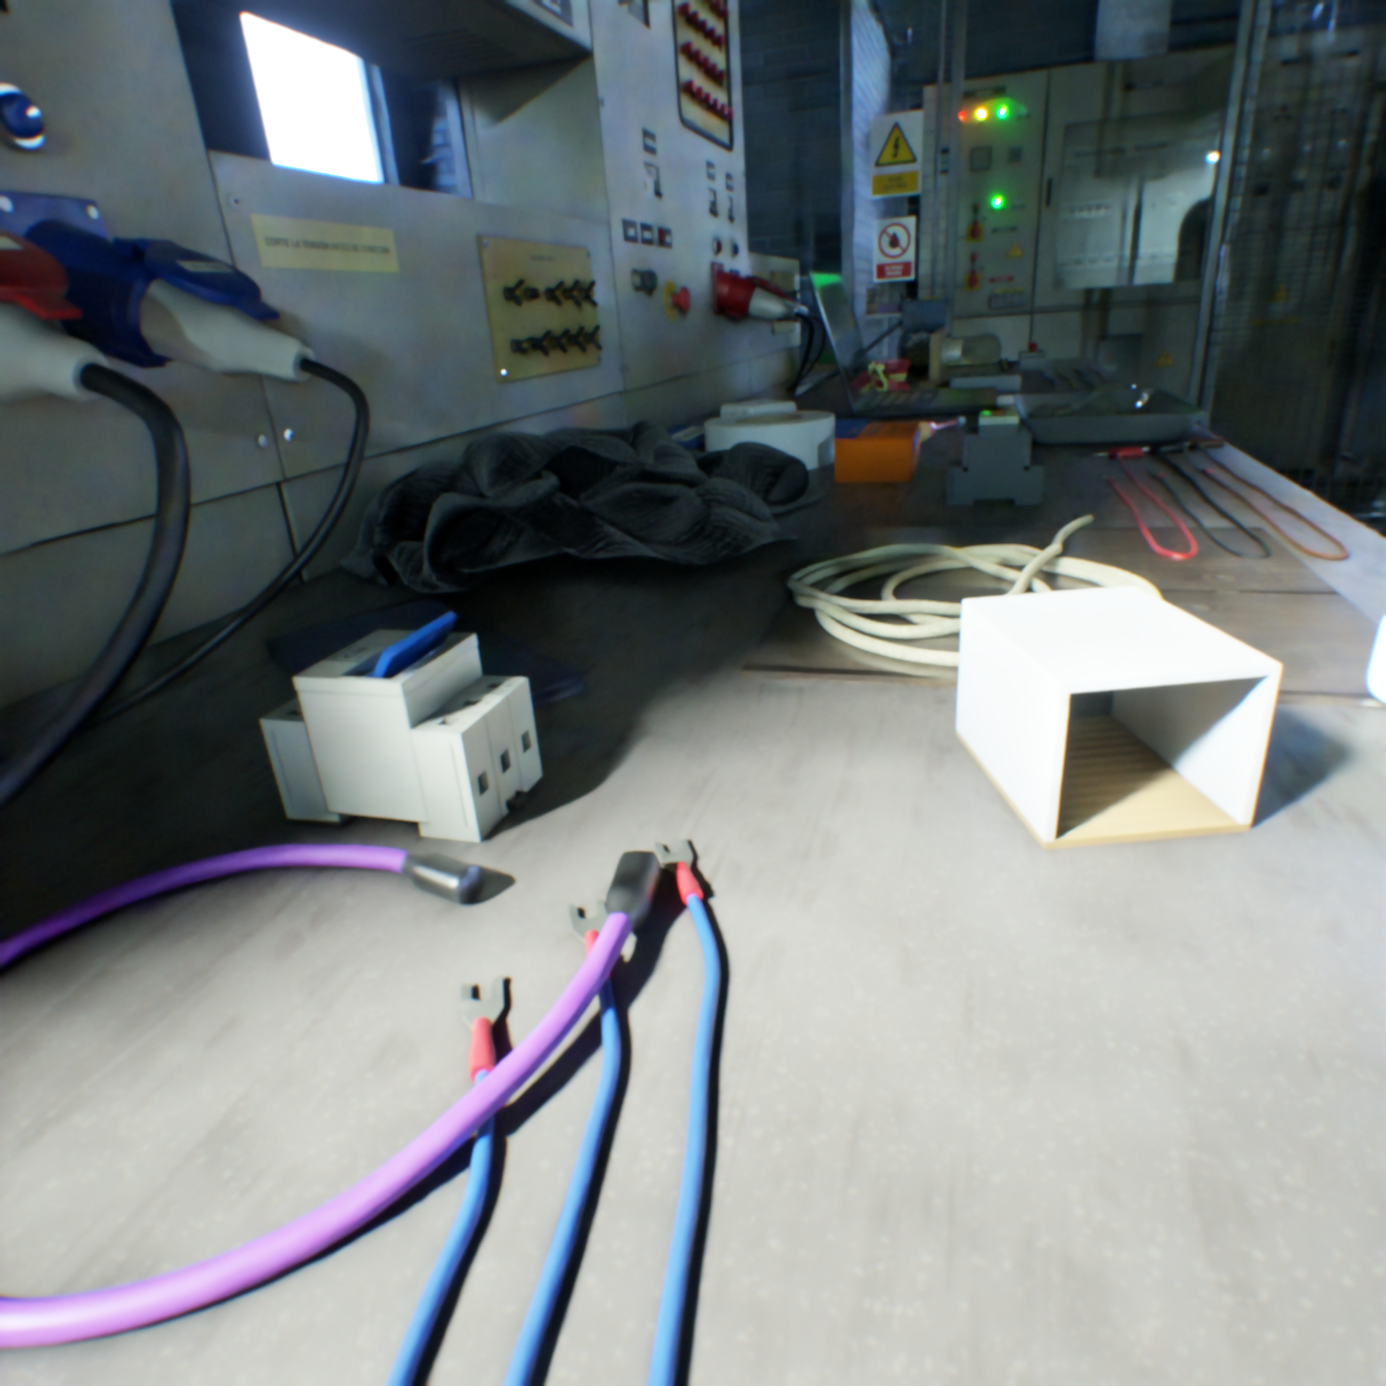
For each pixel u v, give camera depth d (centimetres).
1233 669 27.8
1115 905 27.0
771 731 39.7
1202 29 428.9
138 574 56.1
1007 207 451.5
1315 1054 21.3
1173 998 23.3
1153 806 31.4
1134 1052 21.7
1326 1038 21.8
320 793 34.0
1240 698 29.5
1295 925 25.6
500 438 74.7
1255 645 45.0
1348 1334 15.7
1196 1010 22.9
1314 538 62.9
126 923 29.5
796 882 29.1
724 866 30.2
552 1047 22.0
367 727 32.1
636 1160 19.9
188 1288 17.1
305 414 68.5
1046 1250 17.4
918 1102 20.8
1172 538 65.0
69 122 49.9
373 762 32.7
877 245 361.0
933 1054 22.1
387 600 63.9
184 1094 22.5
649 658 49.4
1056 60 449.1
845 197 358.0
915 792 34.0
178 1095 22.5
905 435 92.2
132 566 55.7
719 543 65.3
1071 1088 20.9
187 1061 23.5
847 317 163.1
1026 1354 15.7
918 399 153.6
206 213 58.9
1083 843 29.9
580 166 119.8
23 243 37.5
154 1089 22.7
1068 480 87.9
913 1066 21.8
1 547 47.6
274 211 64.5
